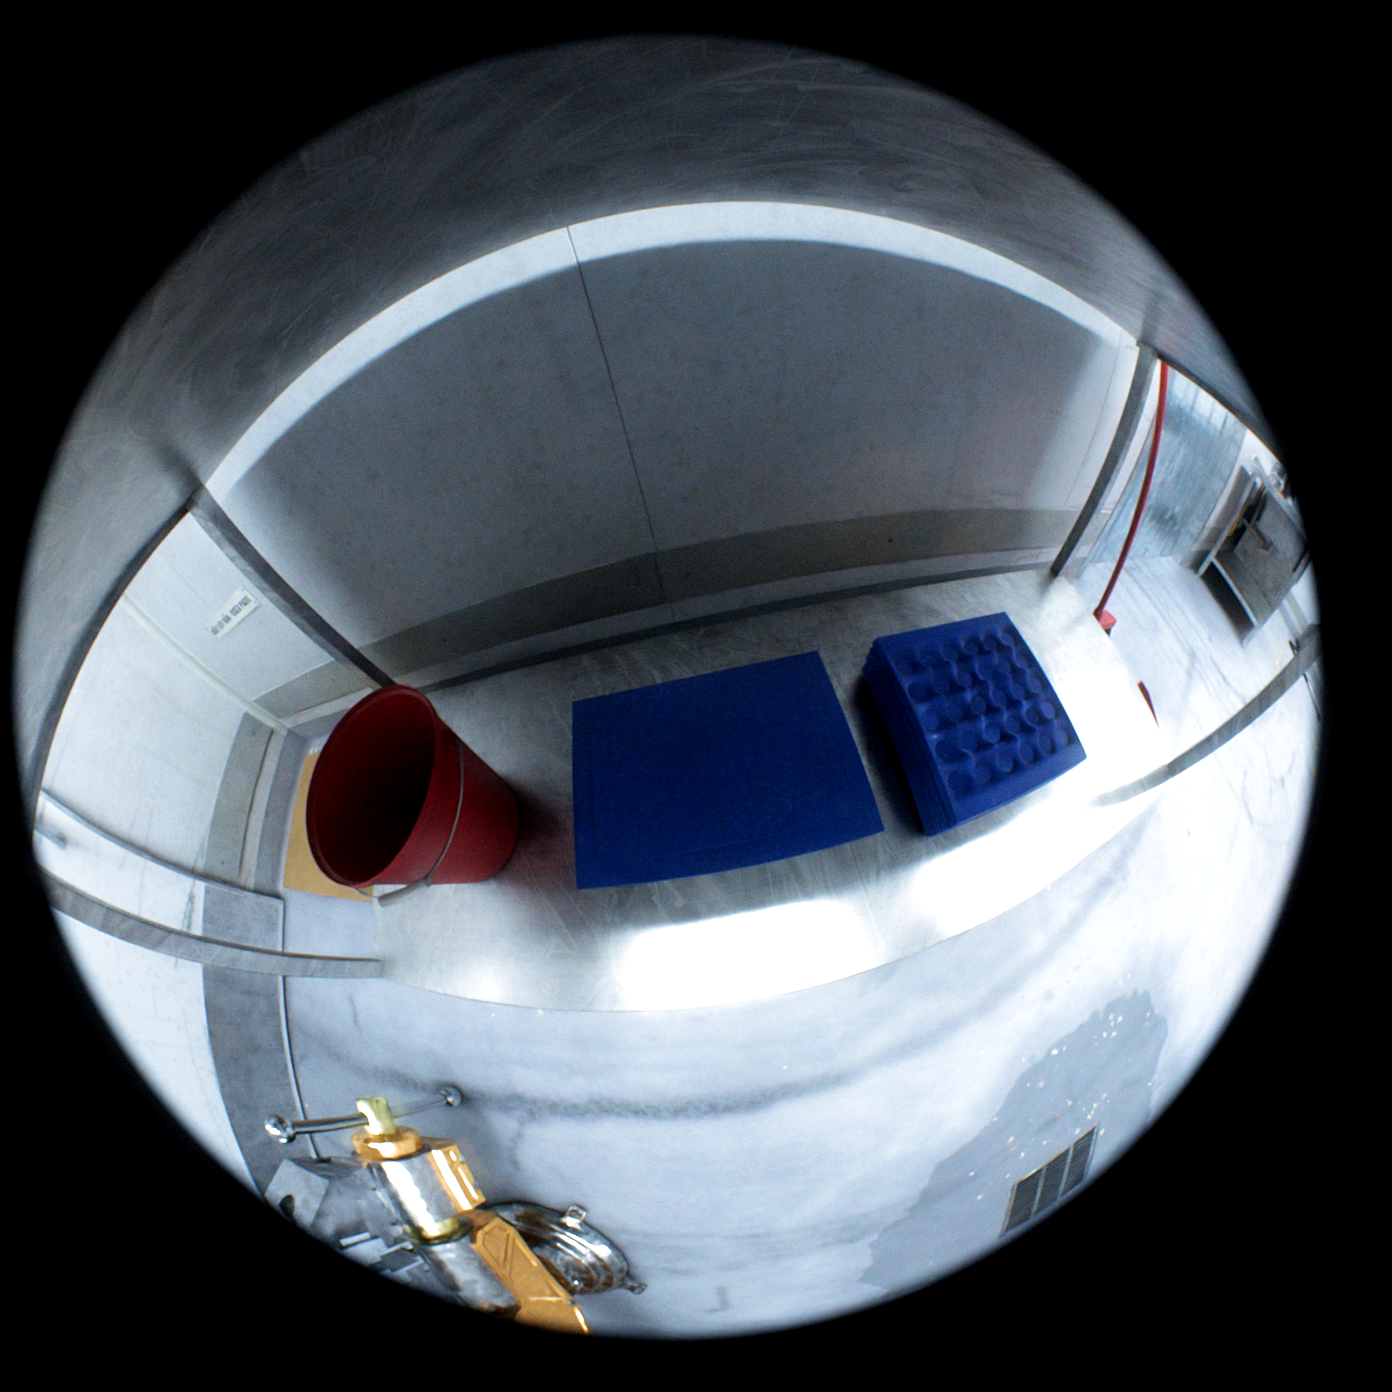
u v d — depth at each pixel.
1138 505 0.358
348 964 0.378
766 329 0.357
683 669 0.678
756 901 0.451
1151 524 0.882
